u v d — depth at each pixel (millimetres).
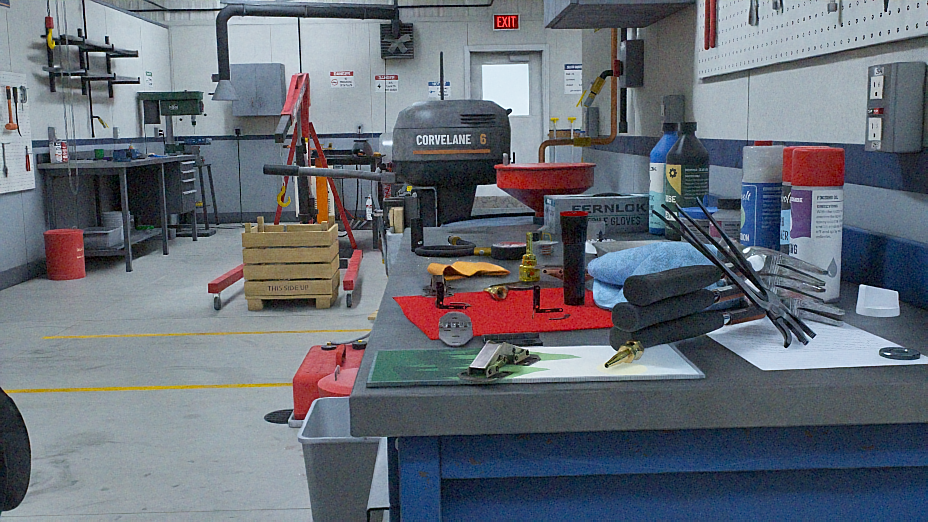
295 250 6041
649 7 2328
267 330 5458
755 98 1861
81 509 2896
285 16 10849
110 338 5319
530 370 900
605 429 854
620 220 2077
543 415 850
